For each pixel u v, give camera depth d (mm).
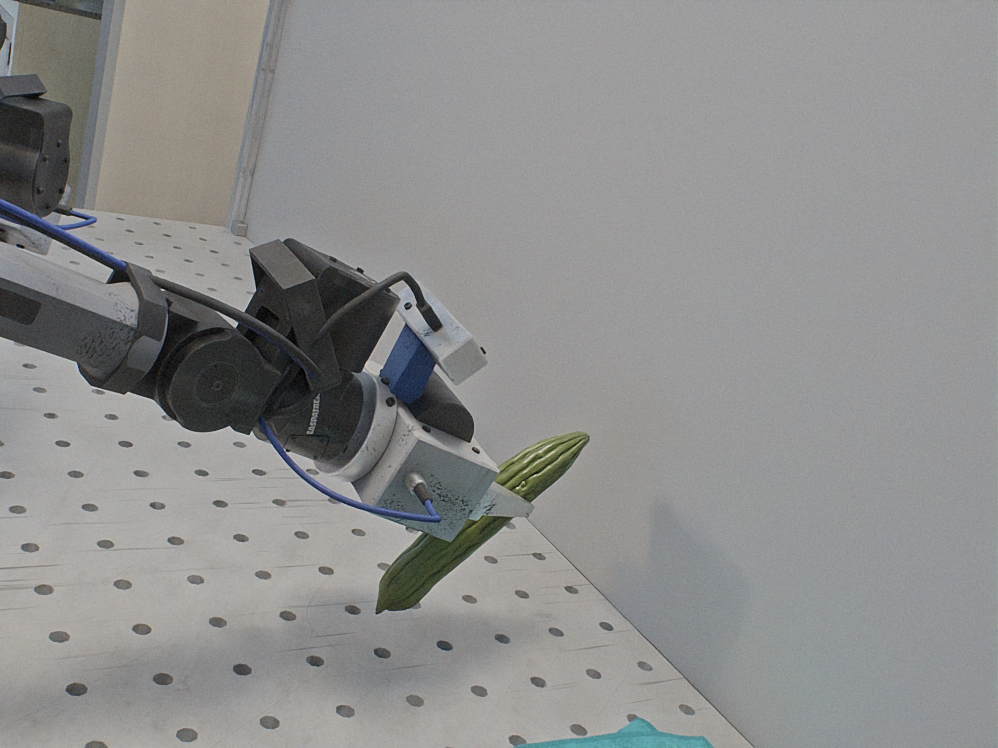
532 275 1011
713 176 824
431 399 683
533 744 699
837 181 730
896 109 694
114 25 1890
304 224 1433
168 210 2031
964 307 651
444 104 1151
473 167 1100
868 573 700
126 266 570
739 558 791
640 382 885
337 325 628
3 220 778
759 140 788
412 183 1201
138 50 1879
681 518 841
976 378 643
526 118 1027
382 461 666
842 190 726
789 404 758
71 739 601
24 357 1025
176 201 2031
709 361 822
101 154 1934
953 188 659
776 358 768
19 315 506
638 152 895
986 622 633
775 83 777
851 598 710
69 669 652
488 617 834
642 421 881
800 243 754
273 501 910
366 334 639
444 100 1151
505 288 1047
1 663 641
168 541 814
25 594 705
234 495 897
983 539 636
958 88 658
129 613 717
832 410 727
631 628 879
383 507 661
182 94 1949
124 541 792
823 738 725
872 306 704
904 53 690
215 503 883
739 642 789
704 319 828
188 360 563
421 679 739
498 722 720
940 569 658
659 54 878
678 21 861
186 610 737
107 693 642
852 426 714
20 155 700
